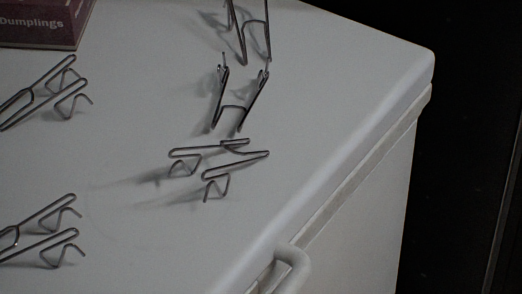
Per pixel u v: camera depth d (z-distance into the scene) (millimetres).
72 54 842
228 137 825
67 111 848
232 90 869
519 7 986
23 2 877
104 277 718
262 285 775
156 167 800
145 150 814
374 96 864
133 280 716
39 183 786
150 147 816
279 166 801
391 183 973
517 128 1079
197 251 736
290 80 879
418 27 1072
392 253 1070
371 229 976
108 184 786
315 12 952
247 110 835
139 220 758
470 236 1216
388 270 1082
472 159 1140
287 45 915
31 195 777
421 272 1307
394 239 1056
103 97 862
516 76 1037
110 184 786
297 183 787
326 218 837
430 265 1289
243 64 895
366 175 902
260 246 745
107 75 883
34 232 749
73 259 730
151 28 933
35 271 721
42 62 897
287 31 930
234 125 836
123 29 932
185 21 941
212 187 784
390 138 896
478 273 1247
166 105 854
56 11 878
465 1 1018
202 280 716
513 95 1054
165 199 774
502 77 1048
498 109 1076
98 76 882
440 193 1201
